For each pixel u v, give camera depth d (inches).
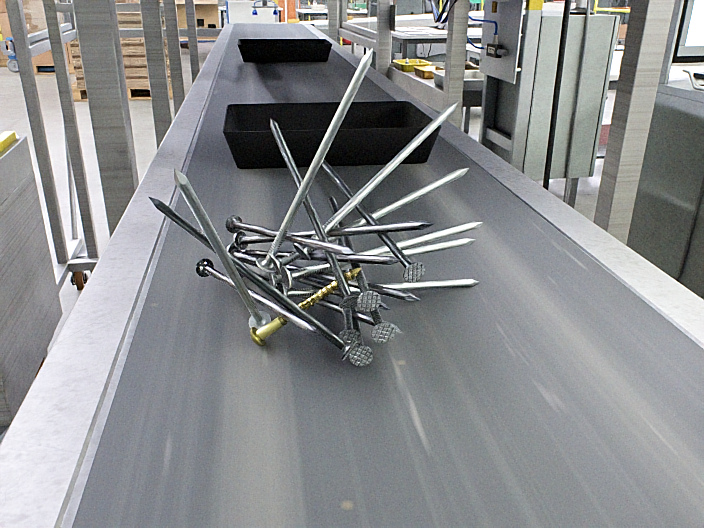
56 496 10.09
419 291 16.61
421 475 10.41
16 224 68.47
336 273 13.45
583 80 60.27
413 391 12.55
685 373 13.20
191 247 19.22
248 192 24.26
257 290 16.59
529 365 13.43
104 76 29.72
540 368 13.33
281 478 10.33
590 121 62.13
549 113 60.92
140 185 25.37
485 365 13.42
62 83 92.13
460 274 17.60
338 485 10.19
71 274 107.77
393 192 24.40
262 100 42.93
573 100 60.88
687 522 9.55
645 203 63.17
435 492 10.07
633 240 65.42
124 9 90.08
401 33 232.44
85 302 16.15
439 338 14.42
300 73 55.64
